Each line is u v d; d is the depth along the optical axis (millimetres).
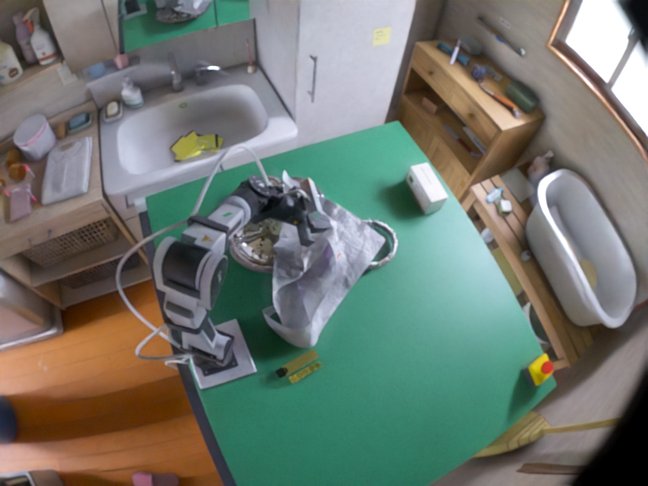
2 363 1485
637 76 708
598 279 1070
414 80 1685
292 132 1295
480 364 790
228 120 1544
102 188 1185
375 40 1134
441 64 1385
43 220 1095
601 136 983
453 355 810
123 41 1036
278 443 707
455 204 1056
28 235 1119
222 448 697
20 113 1195
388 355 820
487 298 889
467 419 712
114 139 1291
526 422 758
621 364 655
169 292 498
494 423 695
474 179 1470
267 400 765
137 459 1311
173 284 501
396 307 887
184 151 1417
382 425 725
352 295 907
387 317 873
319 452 694
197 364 717
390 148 1172
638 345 643
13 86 919
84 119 1312
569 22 946
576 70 989
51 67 954
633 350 651
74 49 963
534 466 478
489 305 877
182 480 1274
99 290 1746
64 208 1122
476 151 1551
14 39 924
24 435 1271
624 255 925
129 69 1223
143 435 1385
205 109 1502
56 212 1113
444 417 722
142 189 1229
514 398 725
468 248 974
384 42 1155
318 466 674
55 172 1167
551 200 1225
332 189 1081
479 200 1318
